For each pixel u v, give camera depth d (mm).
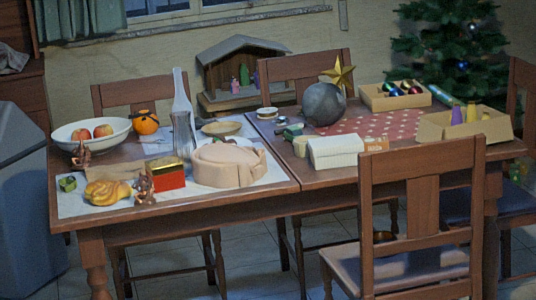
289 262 4434
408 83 3842
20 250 4269
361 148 3146
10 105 4102
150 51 5021
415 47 4716
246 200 3051
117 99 3959
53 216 3027
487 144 3235
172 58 5060
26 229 4290
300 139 3342
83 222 2966
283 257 4321
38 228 4362
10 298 4342
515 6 5324
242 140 3419
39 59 4699
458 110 3238
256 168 3104
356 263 3257
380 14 5191
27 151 4223
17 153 4176
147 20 4980
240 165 3055
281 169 3199
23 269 4301
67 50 4927
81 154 3395
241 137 3563
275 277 4307
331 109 3511
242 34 5085
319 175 3118
